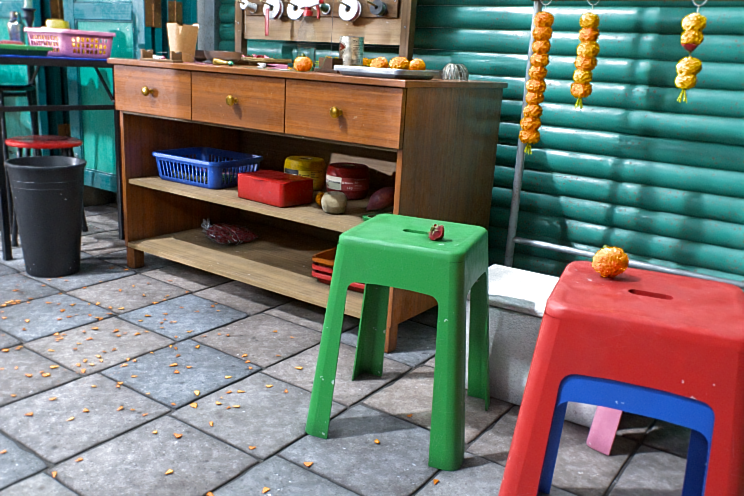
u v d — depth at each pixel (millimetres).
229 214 2991
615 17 2126
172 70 2242
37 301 2215
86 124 3277
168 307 2232
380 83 1778
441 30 2477
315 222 2052
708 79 2011
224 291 2413
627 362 930
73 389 1666
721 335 884
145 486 1314
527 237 2432
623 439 1587
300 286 2201
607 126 2202
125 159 2507
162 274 2553
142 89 2298
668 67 2068
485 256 1558
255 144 2908
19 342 1910
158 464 1386
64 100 3539
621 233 2240
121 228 2962
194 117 2223
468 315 1735
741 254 2051
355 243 1423
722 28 1969
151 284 2440
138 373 1767
